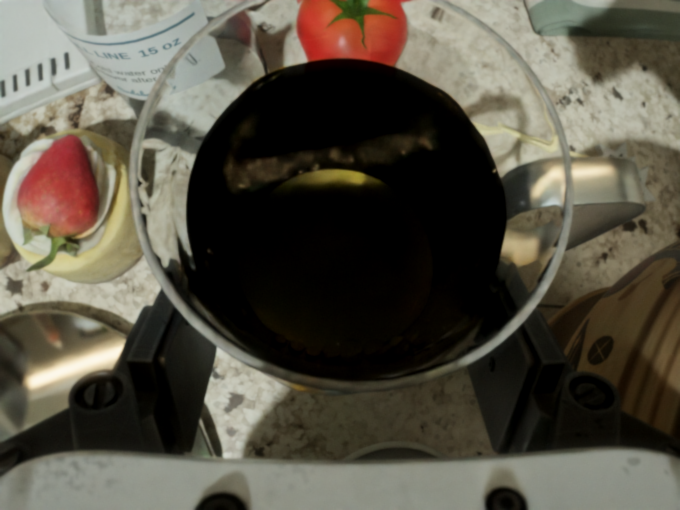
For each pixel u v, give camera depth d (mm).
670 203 266
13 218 202
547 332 94
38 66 240
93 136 220
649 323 117
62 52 243
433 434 244
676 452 73
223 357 245
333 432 242
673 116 274
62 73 241
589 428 75
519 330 97
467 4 277
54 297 245
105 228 213
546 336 93
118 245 221
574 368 139
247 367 245
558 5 258
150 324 93
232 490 50
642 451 54
